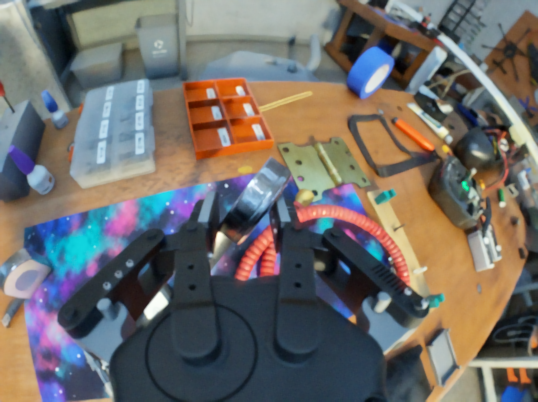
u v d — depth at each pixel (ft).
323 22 6.216
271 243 0.789
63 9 2.726
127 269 0.234
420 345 0.747
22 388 0.336
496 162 1.318
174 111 1.036
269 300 0.224
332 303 0.784
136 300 0.249
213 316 0.173
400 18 5.302
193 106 1.050
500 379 2.331
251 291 0.233
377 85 1.480
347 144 1.210
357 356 0.168
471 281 0.998
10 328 0.415
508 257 1.212
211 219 0.355
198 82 1.099
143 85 0.923
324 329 0.195
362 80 1.293
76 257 0.628
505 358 2.156
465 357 0.769
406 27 4.376
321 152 1.066
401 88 7.364
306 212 0.808
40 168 0.625
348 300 0.296
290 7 5.442
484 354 2.874
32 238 0.591
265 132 1.064
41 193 0.664
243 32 5.863
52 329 0.487
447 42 1.801
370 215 1.018
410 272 0.905
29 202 0.644
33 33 1.455
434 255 1.009
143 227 0.749
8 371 0.339
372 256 0.289
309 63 3.972
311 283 0.224
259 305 0.218
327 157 1.050
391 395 0.572
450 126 1.786
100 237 0.687
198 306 0.181
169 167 0.888
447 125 1.818
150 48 3.691
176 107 1.052
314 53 3.975
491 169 1.435
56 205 0.682
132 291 0.240
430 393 0.617
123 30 4.277
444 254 1.031
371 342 0.180
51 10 2.611
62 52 3.594
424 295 0.866
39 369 0.399
